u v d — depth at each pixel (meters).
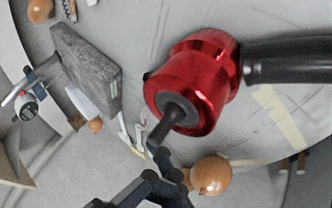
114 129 0.573
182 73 0.070
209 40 0.086
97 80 0.208
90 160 0.654
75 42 0.216
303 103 0.096
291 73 0.062
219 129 0.190
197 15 0.107
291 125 0.117
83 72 0.227
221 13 0.096
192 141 0.255
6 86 0.250
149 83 0.081
